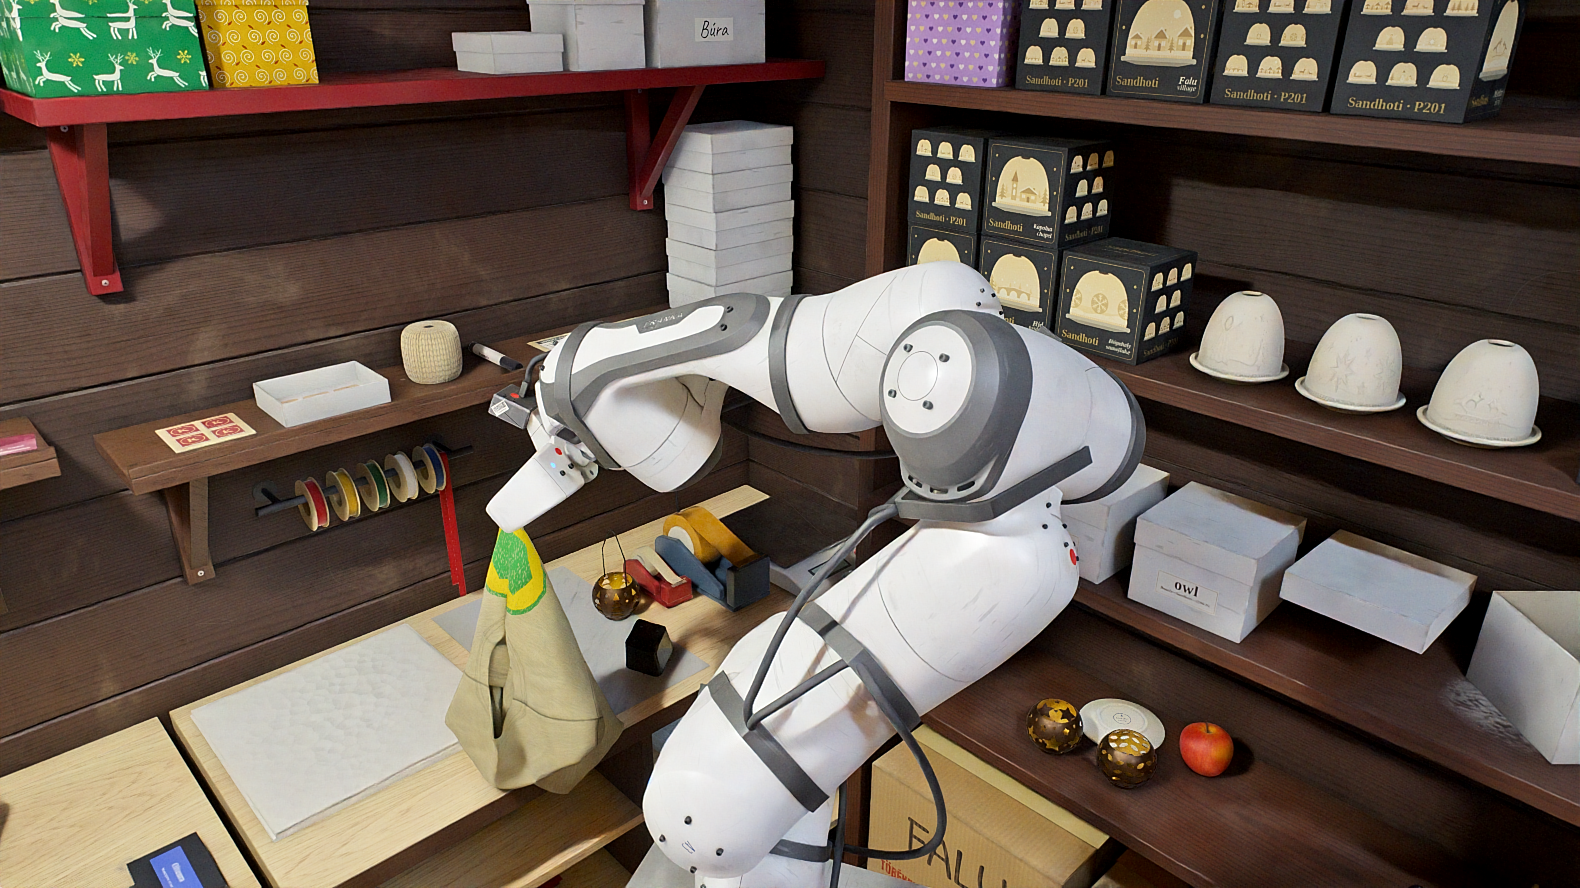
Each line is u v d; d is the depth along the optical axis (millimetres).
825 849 843
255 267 1292
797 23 1620
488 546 1657
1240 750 1401
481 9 1396
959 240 1227
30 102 937
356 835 1178
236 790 1243
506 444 1624
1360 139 868
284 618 1454
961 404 607
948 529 662
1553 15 950
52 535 1224
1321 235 1147
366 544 1508
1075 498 725
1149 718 1442
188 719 1363
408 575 1571
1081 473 680
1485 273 1044
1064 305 1149
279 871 1129
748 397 1090
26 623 1232
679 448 938
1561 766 930
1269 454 1258
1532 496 848
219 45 1049
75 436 1210
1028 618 649
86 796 1232
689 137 1573
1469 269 1053
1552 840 1145
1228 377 1038
